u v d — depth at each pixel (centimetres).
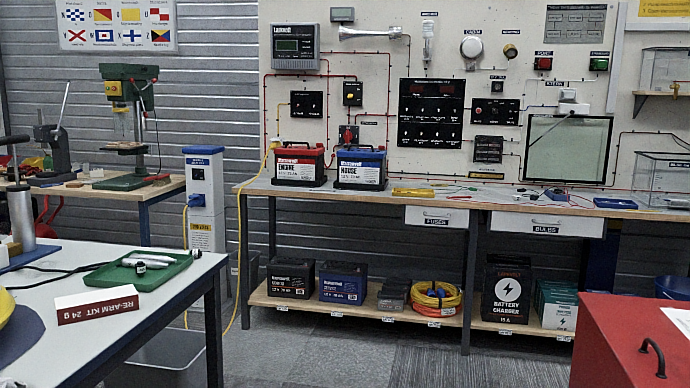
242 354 276.0
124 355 115.3
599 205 250.9
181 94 357.9
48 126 306.2
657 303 137.7
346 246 356.0
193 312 324.7
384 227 347.7
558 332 268.8
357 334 300.3
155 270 145.8
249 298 303.5
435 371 263.2
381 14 290.2
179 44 350.6
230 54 344.5
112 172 353.4
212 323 161.3
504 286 273.8
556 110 282.1
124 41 357.2
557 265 329.7
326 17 296.6
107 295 119.7
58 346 104.5
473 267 267.5
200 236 317.3
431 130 296.8
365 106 302.6
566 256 327.8
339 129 304.2
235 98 350.2
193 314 321.9
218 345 163.7
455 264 343.1
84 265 149.7
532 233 256.7
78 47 365.2
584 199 268.7
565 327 269.8
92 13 357.7
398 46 291.9
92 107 373.3
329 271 295.6
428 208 263.5
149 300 127.0
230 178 363.0
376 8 290.1
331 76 303.0
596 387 124.1
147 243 297.7
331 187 287.0
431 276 348.1
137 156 320.5
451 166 299.7
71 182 317.3
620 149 279.7
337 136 309.7
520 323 276.7
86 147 381.1
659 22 261.8
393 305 289.5
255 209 344.3
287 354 276.9
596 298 140.2
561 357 279.1
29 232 156.3
